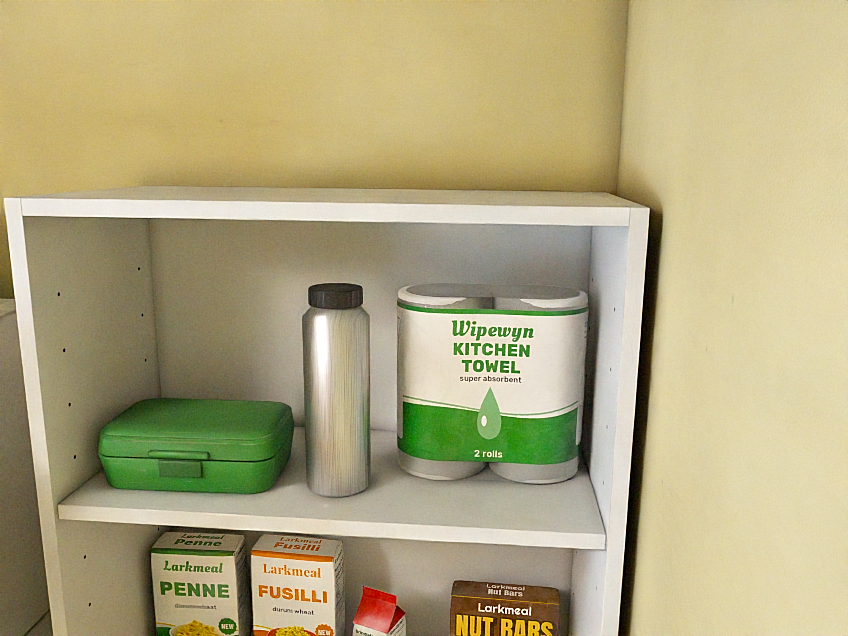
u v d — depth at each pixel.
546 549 1.096
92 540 0.920
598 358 0.890
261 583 1.041
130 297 0.999
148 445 0.858
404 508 0.840
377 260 1.027
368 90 1.001
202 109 1.027
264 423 0.887
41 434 0.817
